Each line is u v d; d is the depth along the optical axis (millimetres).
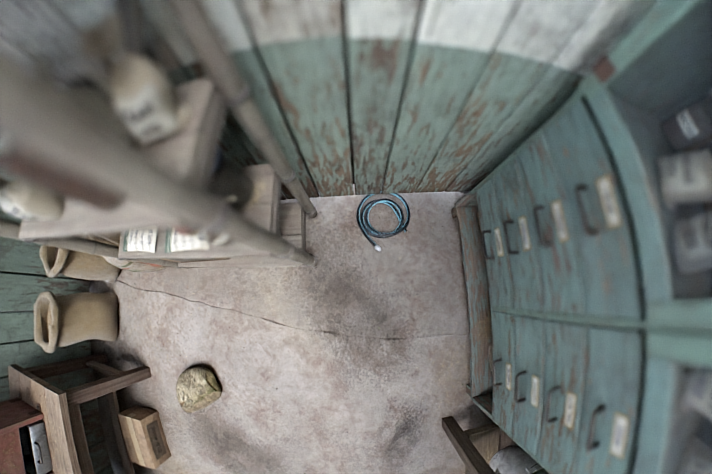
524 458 608
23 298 497
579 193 378
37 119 58
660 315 198
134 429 692
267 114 542
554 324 478
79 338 666
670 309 183
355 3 288
